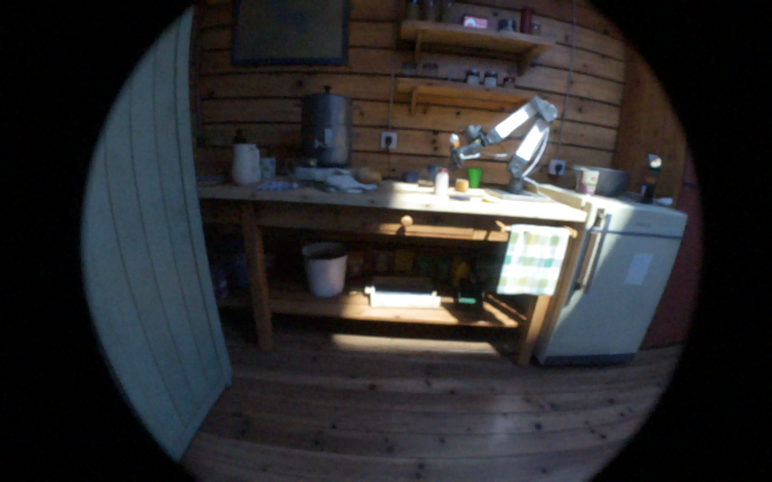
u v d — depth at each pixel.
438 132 1.511
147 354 0.613
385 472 0.793
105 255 0.491
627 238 1.018
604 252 1.039
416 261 1.767
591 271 1.006
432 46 1.360
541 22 1.295
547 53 1.350
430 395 1.106
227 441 0.827
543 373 1.237
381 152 1.563
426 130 1.520
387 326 1.542
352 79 1.421
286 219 1.057
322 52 1.366
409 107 1.466
